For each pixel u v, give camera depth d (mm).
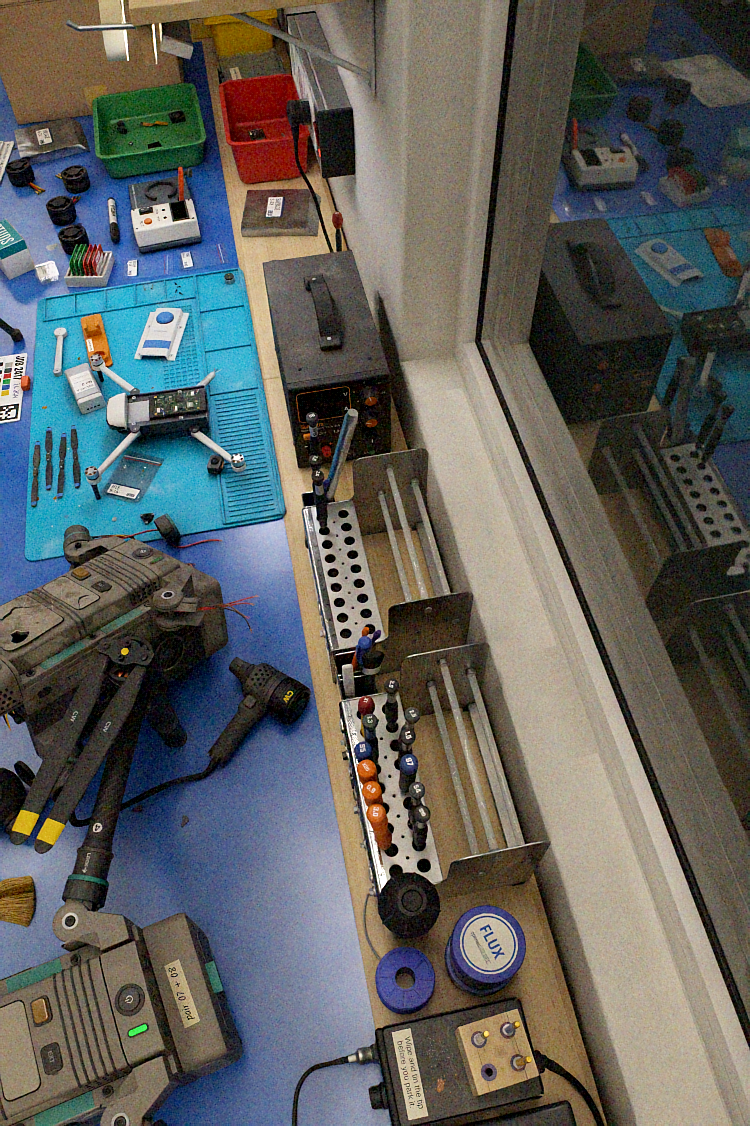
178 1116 735
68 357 1293
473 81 839
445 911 833
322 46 1258
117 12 913
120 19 918
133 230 1481
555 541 899
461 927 718
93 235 1476
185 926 696
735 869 764
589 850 774
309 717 951
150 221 1404
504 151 859
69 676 793
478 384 1045
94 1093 614
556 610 891
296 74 1330
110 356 1285
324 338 1065
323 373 1042
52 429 1207
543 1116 718
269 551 1081
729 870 728
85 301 1368
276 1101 741
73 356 1294
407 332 1103
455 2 771
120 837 879
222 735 916
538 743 835
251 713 921
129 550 903
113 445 1187
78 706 734
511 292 1054
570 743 834
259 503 1122
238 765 921
